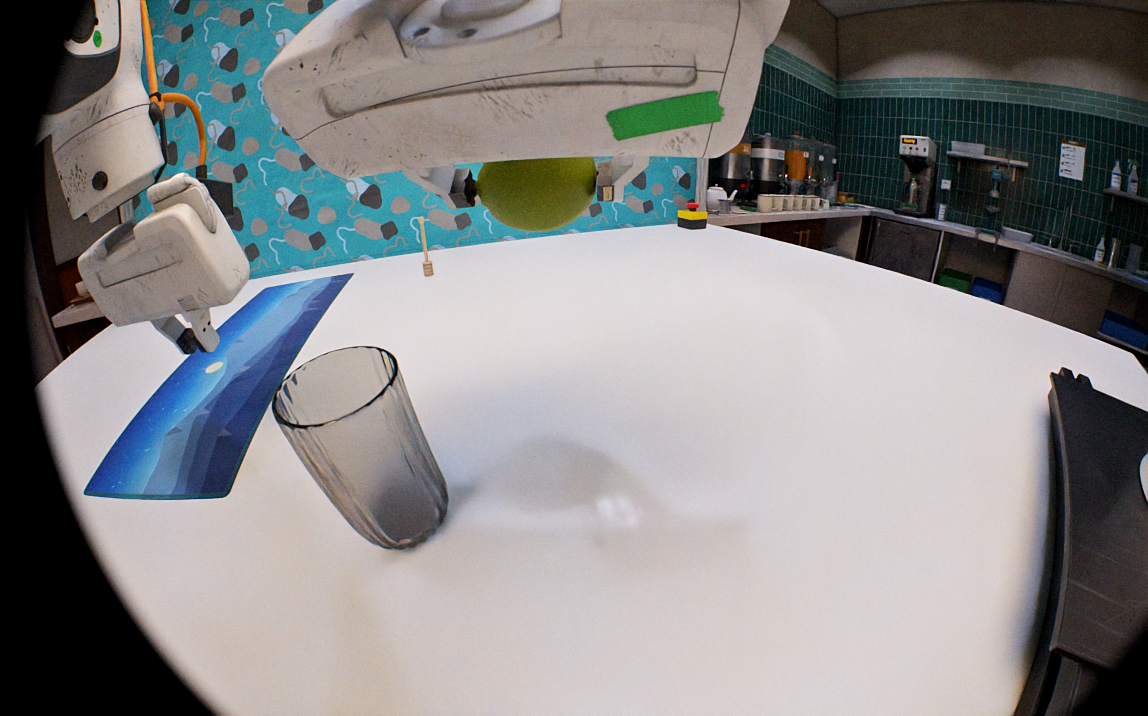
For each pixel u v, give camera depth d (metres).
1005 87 1.493
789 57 2.339
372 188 0.592
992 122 1.672
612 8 0.078
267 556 0.067
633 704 0.060
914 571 0.097
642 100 0.111
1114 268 0.888
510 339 0.347
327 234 0.550
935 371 0.273
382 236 0.631
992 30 1.411
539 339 0.351
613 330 0.380
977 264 1.991
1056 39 0.968
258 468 0.114
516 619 0.092
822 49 2.576
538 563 0.124
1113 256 0.892
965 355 0.294
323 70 0.063
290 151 0.452
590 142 0.127
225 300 0.111
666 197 1.067
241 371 0.194
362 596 0.077
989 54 1.514
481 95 0.099
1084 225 1.144
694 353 0.335
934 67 1.968
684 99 0.111
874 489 0.158
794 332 0.378
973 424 0.189
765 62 2.201
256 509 0.087
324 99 0.081
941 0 1.653
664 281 0.550
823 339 0.359
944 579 0.085
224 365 0.190
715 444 0.214
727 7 0.079
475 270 0.576
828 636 0.080
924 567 0.097
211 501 0.069
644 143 0.131
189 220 0.082
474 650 0.073
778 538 0.138
